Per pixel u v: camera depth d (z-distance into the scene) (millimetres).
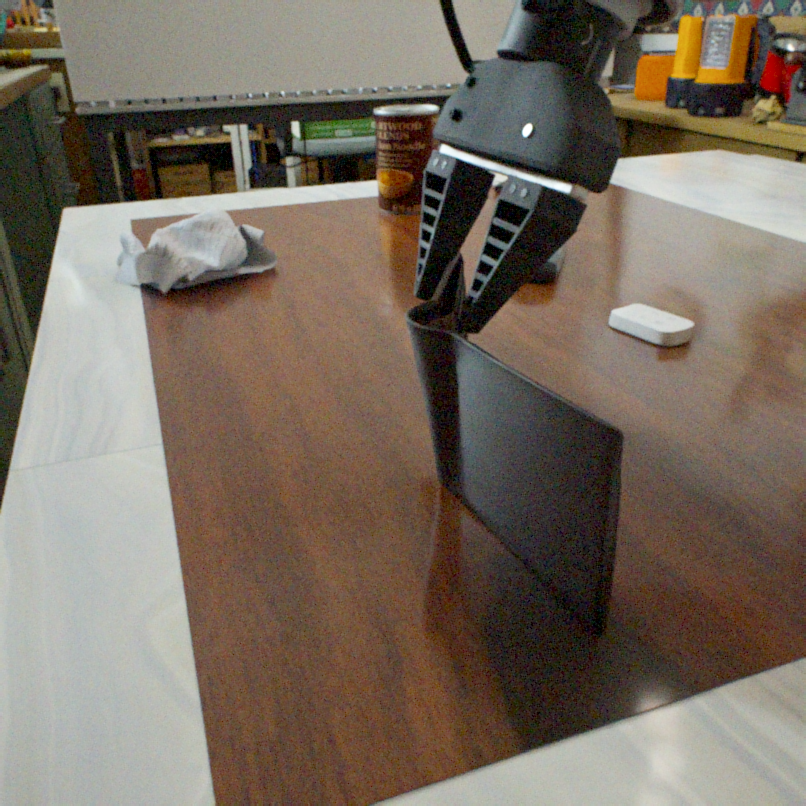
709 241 765
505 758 237
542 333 554
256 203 978
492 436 314
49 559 332
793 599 298
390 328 569
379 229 839
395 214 902
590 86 343
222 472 392
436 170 425
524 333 554
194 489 378
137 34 1422
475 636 284
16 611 303
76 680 270
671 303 605
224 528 348
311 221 880
